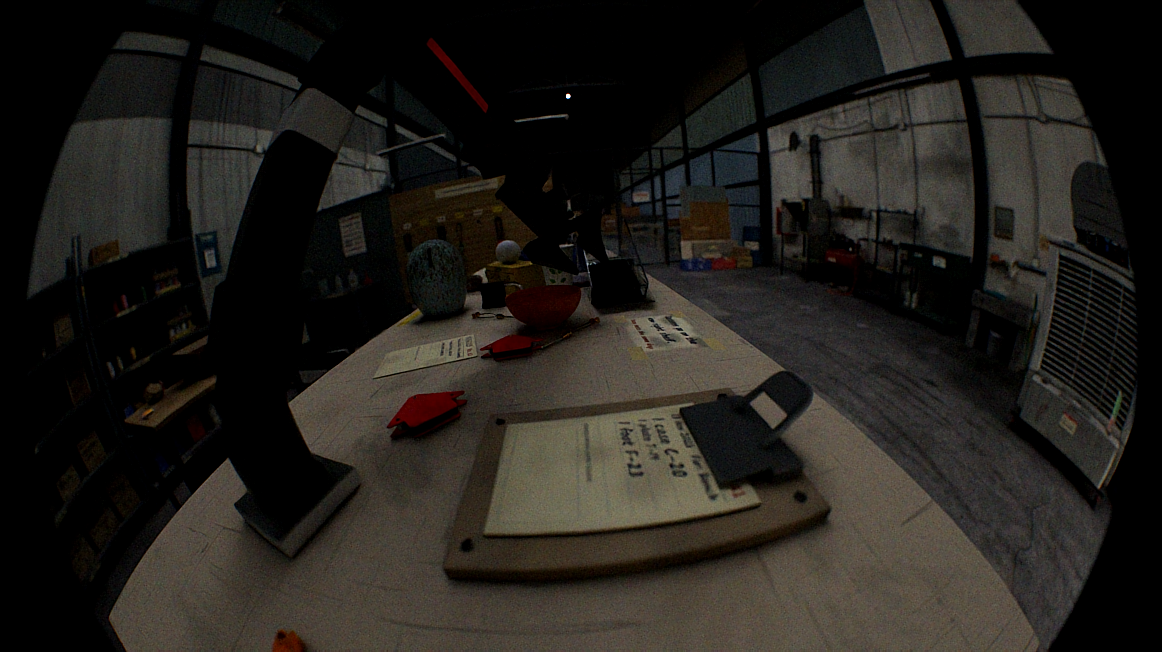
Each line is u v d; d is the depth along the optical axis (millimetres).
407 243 2912
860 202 3711
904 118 2298
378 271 3007
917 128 2160
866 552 113
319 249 2855
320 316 3122
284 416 160
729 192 7993
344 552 146
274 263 148
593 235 511
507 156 388
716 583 126
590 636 109
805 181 4922
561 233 503
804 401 175
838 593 99
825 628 86
